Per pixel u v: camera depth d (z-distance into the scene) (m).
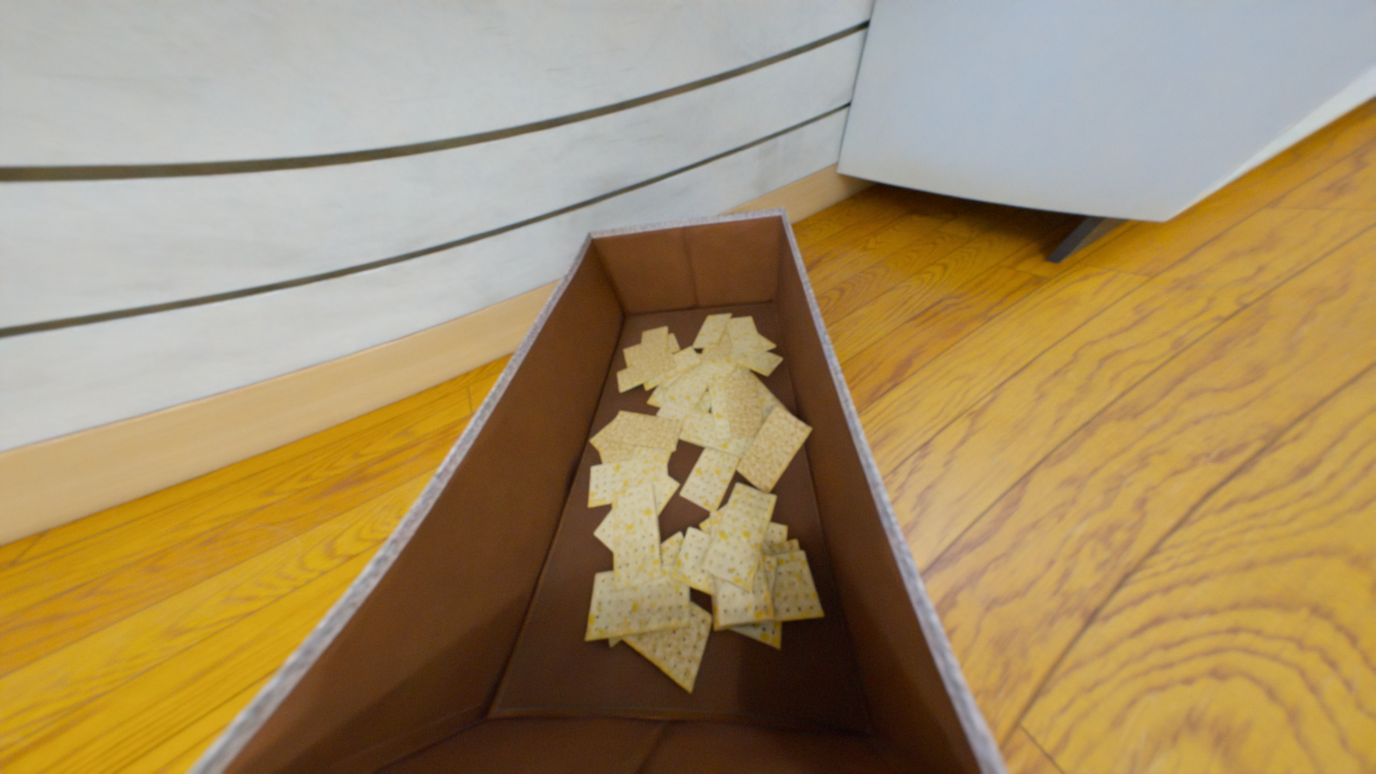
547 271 0.541
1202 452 0.348
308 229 0.388
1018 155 0.523
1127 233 0.583
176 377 0.420
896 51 0.587
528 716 0.269
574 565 0.334
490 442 0.272
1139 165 0.456
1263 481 0.330
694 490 0.365
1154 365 0.414
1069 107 0.474
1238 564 0.294
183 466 0.472
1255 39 0.392
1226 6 0.395
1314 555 0.298
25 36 0.298
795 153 0.677
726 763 0.190
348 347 0.469
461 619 0.247
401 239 0.426
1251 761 0.239
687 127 0.527
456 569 0.241
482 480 0.263
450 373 0.555
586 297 0.459
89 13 0.299
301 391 0.472
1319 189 0.580
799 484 0.359
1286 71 0.389
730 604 0.269
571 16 0.394
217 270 0.382
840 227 0.753
